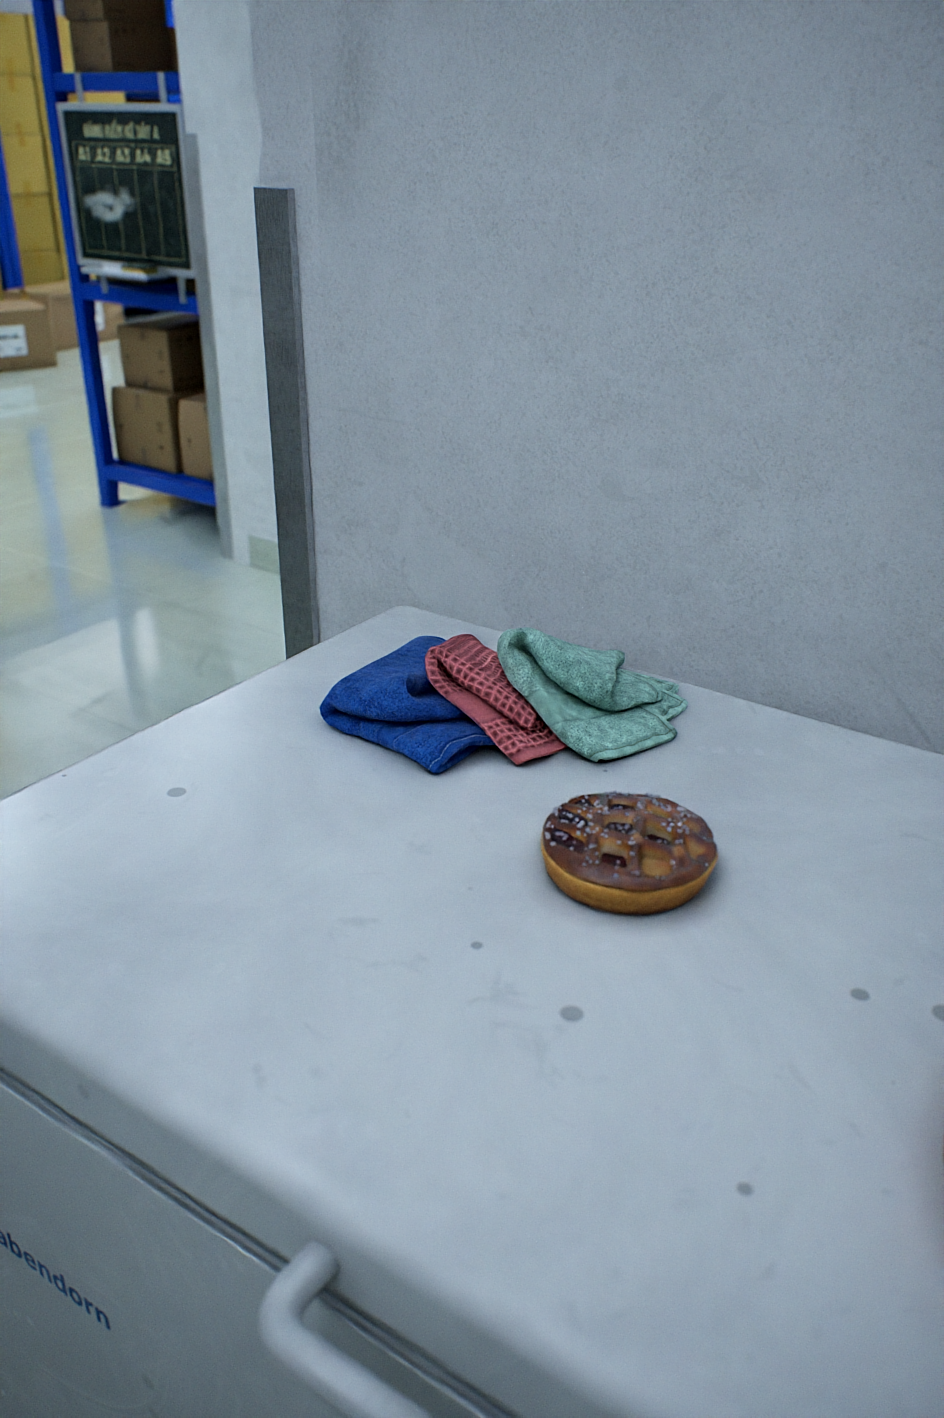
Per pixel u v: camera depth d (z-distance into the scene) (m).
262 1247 0.582
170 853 0.757
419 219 1.111
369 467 1.259
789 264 0.932
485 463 1.171
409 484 1.236
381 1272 0.507
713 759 0.871
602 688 0.878
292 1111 0.564
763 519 1.024
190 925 0.691
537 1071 0.589
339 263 1.183
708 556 1.067
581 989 0.644
